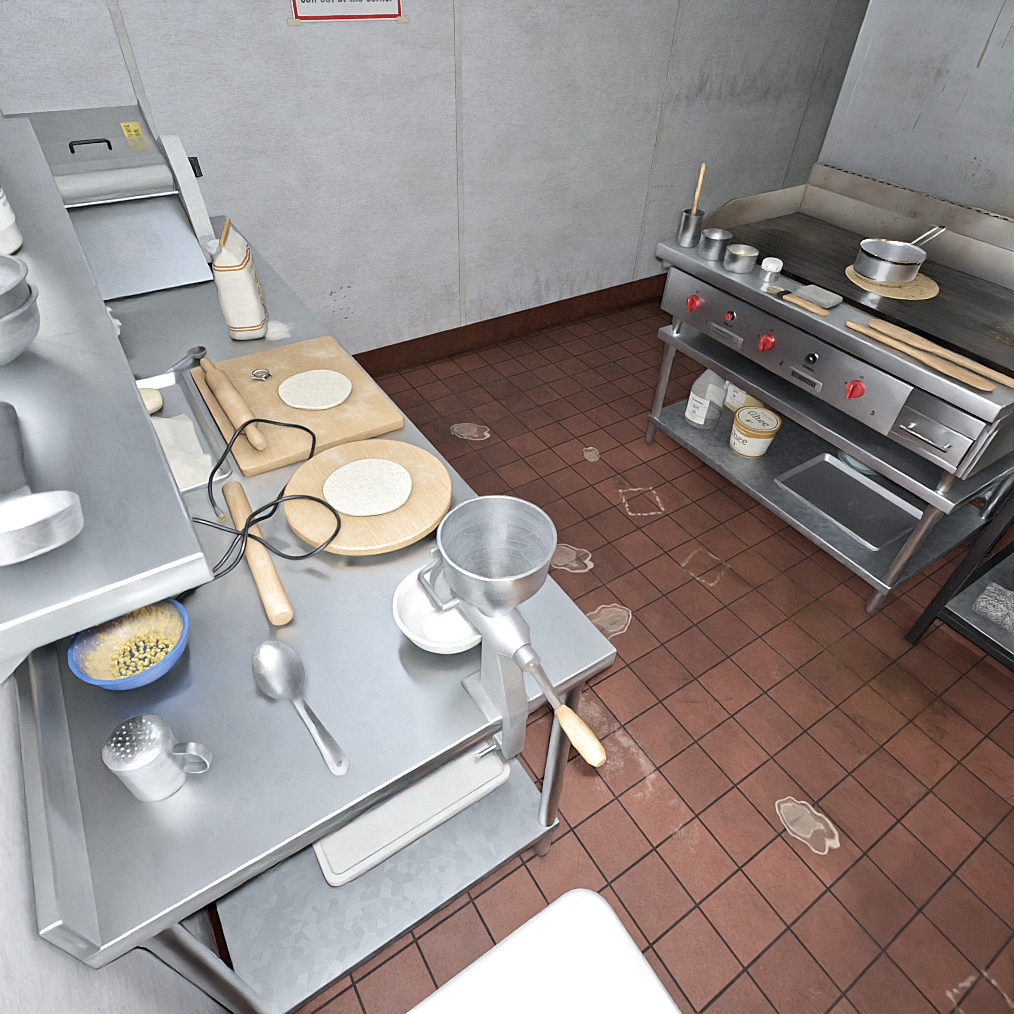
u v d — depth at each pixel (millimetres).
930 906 1555
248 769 845
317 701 922
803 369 2049
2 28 1860
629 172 3412
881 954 1477
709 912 1529
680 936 1490
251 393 1467
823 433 2098
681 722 1895
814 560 2410
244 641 994
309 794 824
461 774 1452
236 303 1623
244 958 1266
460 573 694
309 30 2269
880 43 2208
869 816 1710
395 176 2739
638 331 3745
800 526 2341
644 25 2965
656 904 1538
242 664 963
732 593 2275
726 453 2641
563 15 2732
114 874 748
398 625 951
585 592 2255
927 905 1556
